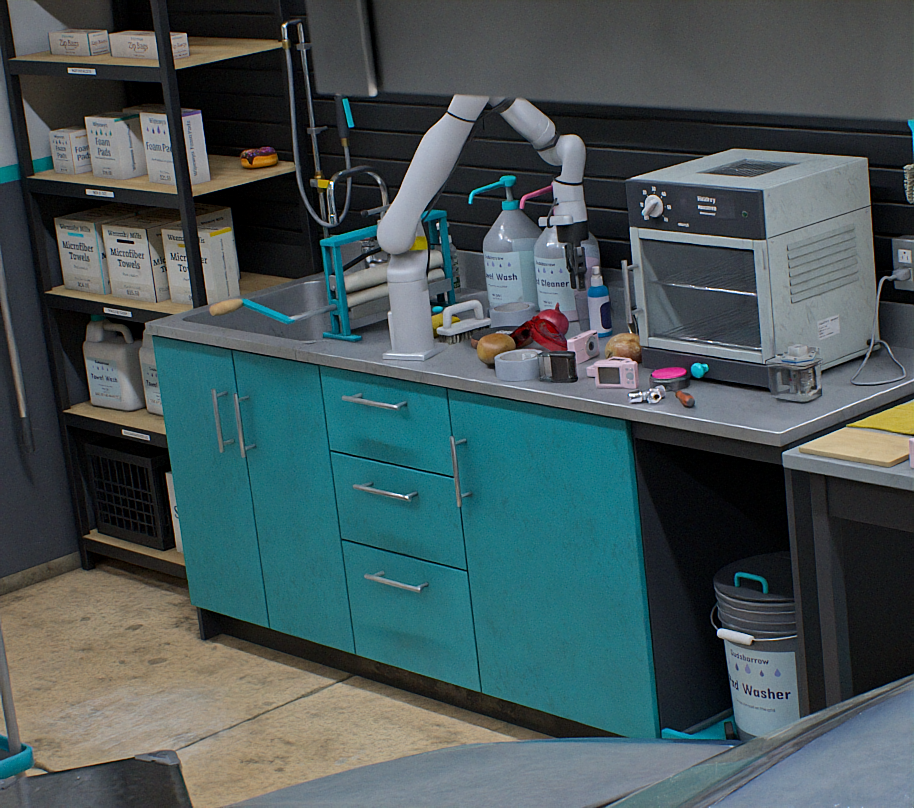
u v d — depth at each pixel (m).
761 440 5.139
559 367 5.632
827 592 5.087
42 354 7.449
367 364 6.018
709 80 1.003
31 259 7.382
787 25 0.966
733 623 5.475
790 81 0.973
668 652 5.616
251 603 6.661
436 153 5.804
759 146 5.799
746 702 5.519
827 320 5.457
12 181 7.305
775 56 0.975
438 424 5.900
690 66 1.008
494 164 6.471
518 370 5.687
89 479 7.617
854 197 5.465
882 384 5.358
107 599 7.326
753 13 0.977
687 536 5.609
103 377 7.397
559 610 5.756
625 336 5.739
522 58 1.077
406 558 6.122
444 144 5.794
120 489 7.434
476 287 6.622
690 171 5.540
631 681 5.639
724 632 5.453
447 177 5.862
